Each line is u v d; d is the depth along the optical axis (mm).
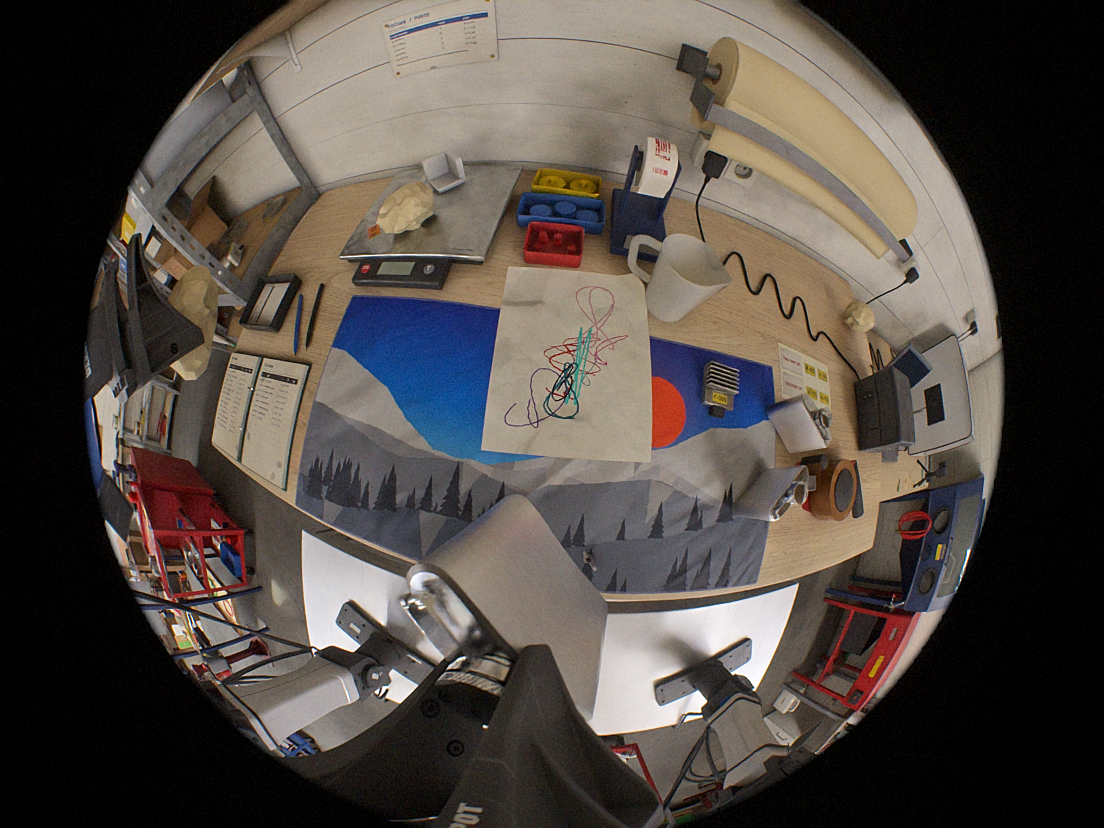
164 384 1074
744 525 313
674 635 303
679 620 311
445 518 320
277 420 337
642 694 264
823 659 640
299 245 465
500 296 408
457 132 417
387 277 391
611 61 239
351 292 415
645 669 284
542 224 419
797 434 310
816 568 277
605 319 398
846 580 893
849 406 364
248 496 1073
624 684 275
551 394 366
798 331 407
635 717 243
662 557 306
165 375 1109
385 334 390
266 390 351
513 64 265
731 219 486
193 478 842
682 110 298
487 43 217
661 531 316
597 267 426
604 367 377
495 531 104
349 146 408
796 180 223
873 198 145
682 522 319
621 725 236
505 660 61
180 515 531
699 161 362
